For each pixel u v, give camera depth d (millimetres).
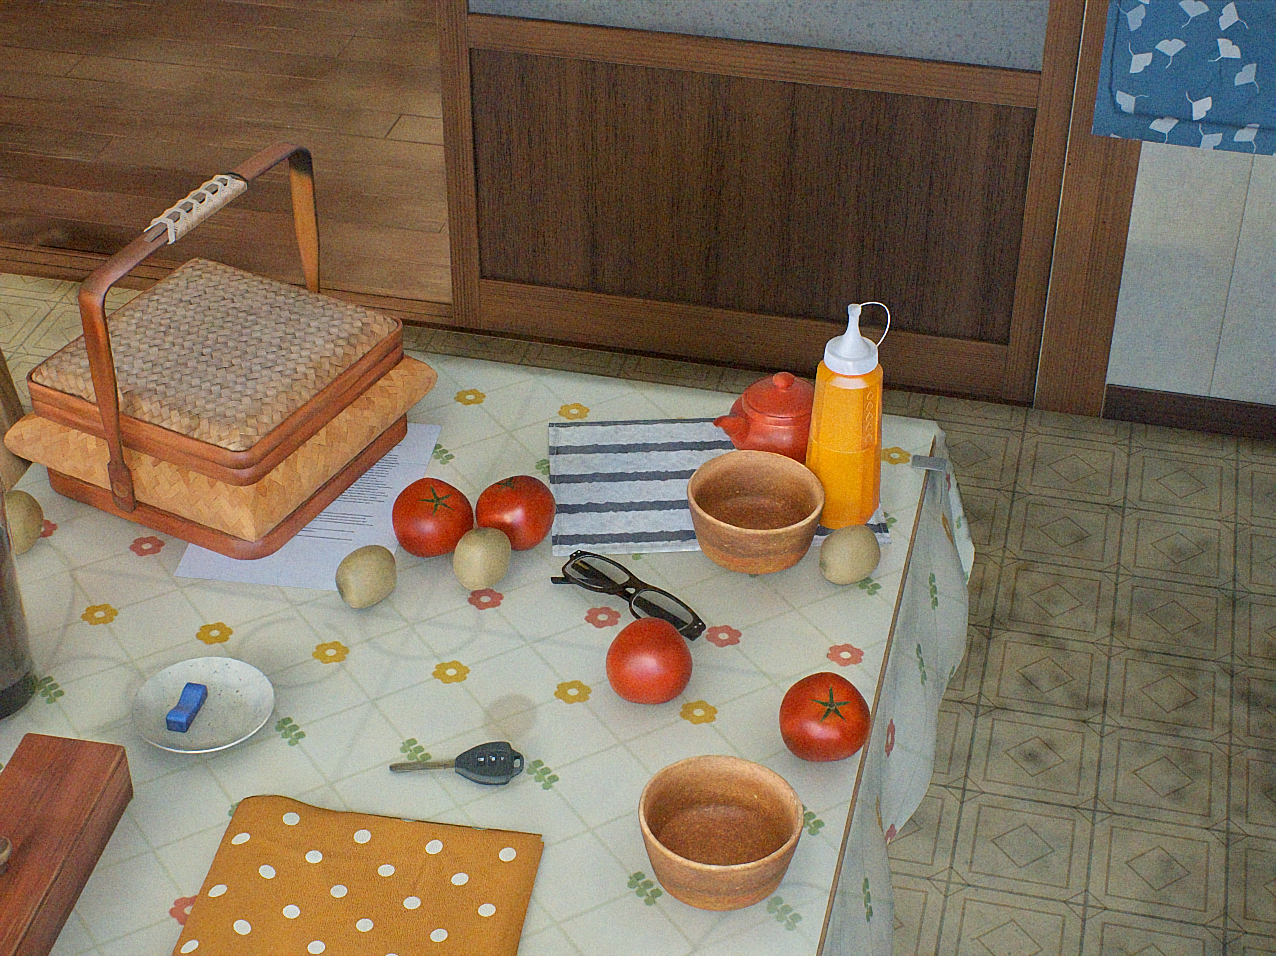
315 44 4177
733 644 1648
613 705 1591
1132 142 2887
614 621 1670
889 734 1675
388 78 4056
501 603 1687
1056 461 3056
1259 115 2756
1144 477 3026
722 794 1480
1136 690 2661
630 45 2998
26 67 4091
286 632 1657
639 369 3245
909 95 2955
